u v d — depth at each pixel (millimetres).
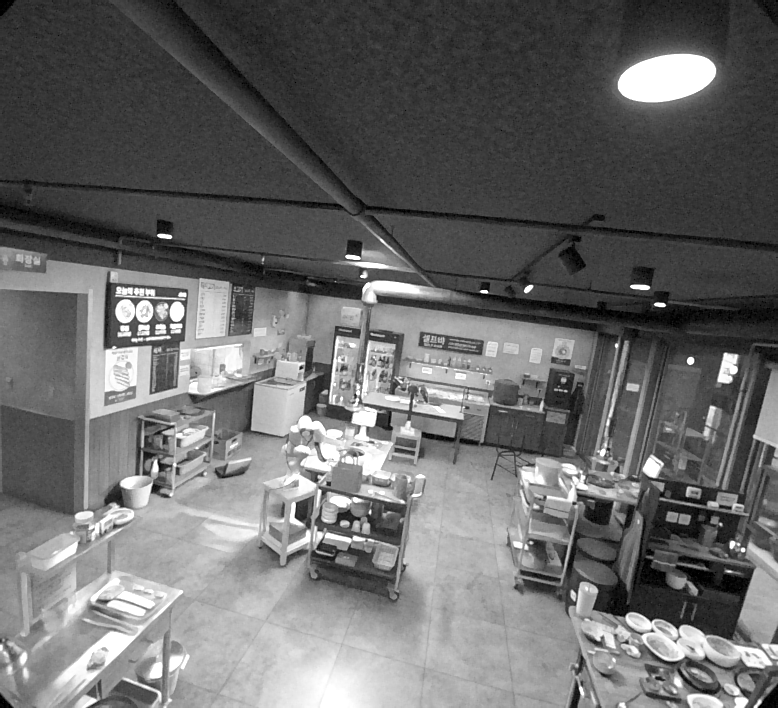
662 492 3302
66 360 3690
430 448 7174
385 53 576
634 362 6292
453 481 5879
